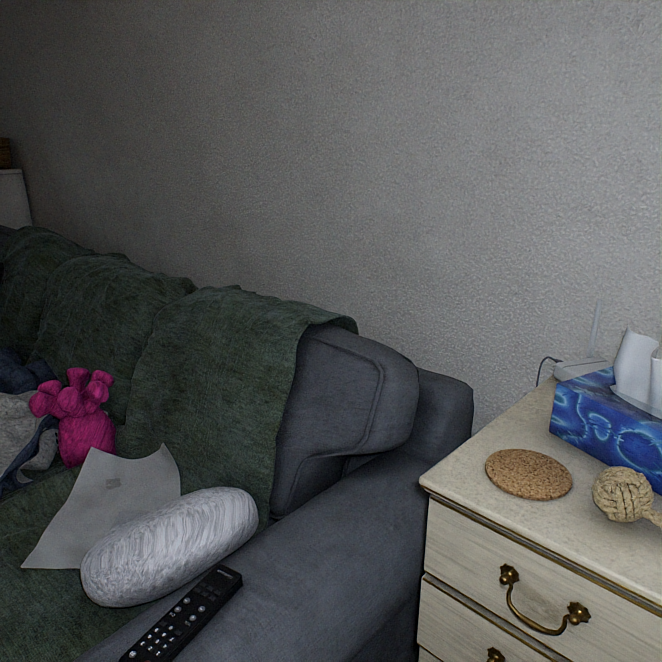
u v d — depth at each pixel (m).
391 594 0.888
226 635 0.724
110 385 1.294
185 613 0.725
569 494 0.654
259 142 1.392
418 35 1.033
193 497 0.921
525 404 0.855
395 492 0.989
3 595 0.944
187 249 1.738
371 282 1.268
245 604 0.764
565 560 0.582
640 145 0.842
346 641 0.813
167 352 1.258
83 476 1.206
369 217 1.222
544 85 0.909
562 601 0.599
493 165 1.002
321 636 0.782
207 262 1.684
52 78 2.025
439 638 0.741
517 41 0.920
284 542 0.873
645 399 0.720
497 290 1.062
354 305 1.323
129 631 0.729
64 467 1.291
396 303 1.236
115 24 1.672
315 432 1.009
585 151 0.894
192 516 0.855
